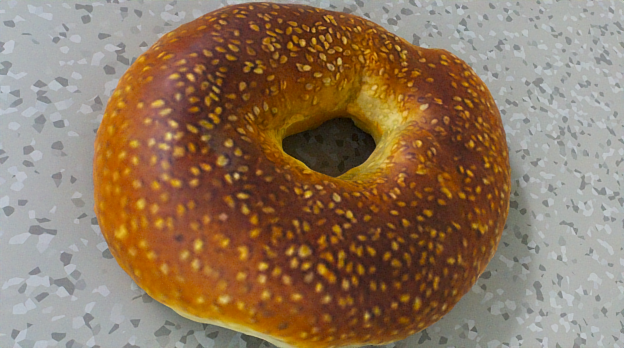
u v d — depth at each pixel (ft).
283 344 0.511
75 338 0.495
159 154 0.478
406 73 0.621
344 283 0.495
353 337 0.512
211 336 0.533
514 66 0.781
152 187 0.471
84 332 0.499
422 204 0.554
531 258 0.685
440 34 0.754
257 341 0.546
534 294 0.670
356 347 0.542
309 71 0.570
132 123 0.489
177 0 0.638
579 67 0.824
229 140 0.502
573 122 0.783
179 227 0.468
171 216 0.468
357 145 0.655
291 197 0.504
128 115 0.493
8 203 0.512
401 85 0.618
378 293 0.510
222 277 0.472
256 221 0.482
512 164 0.723
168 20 0.626
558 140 0.763
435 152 0.588
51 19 0.582
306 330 0.492
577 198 0.741
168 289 0.477
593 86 0.821
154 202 0.469
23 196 0.518
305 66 0.568
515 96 0.763
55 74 0.565
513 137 0.738
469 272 0.569
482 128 0.626
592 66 0.834
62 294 0.503
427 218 0.550
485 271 0.657
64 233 0.520
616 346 0.685
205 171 0.481
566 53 0.824
